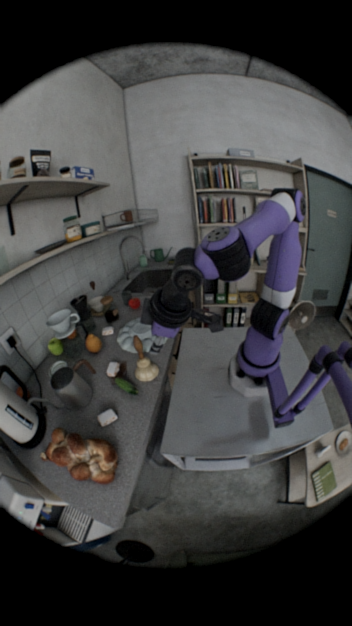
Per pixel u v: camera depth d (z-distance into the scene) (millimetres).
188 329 639
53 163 484
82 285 895
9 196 287
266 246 1480
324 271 1489
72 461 212
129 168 1297
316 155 690
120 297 1054
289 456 530
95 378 509
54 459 197
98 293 1055
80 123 494
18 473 129
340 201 925
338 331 1450
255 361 325
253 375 331
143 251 1145
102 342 681
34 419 291
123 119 920
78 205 769
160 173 1328
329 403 787
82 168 585
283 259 231
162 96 717
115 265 1255
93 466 212
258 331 326
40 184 356
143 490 265
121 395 448
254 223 164
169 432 309
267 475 535
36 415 313
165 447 276
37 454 222
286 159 897
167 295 219
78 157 637
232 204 1260
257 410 315
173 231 1649
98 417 359
